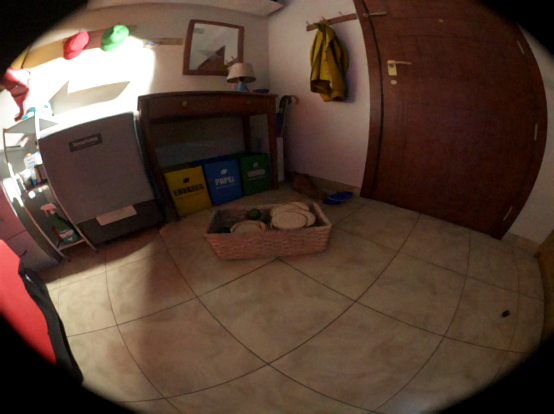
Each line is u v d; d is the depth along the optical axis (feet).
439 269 1.563
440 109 1.877
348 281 1.647
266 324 1.153
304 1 1.458
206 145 3.820
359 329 1.025
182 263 1.901
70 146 1.112
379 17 1.159
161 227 2.690
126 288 1.309
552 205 0.758
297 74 3.310
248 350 0.847
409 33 1.174
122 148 1.671
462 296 1.051
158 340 0.762
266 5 1.618
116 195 1.827
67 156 1.127
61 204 1.263
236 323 1.144
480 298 0.904
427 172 2.567
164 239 2.364
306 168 4.608
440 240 2.103
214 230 2.131
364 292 1.469
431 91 1.794
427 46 1.204
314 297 1.470
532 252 1.067
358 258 1.994
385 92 2.361
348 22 1.612
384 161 3.091
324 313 1.262
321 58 2.260
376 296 1.388
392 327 0.969
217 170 3.230
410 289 1.385
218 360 0.692
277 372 0.614
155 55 1.817
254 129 4.480
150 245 2.185
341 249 2.189
